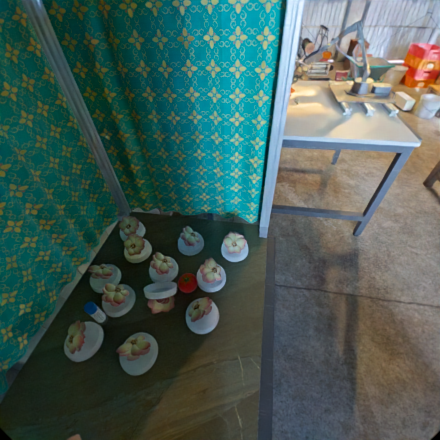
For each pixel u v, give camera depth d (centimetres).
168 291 62.1
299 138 131.5
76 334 56.3
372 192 217.2
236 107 60.3
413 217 192.5
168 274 71.7
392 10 503.4
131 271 75.1
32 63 53.7
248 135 65.6
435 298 143.1
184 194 85.2
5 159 49.5
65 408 50.4
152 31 51.4
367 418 104.7
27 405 50.8
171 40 52.0
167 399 51.1
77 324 56.8
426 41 529.1
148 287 67.4
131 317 64.5
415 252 167.8
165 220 91.1
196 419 48.5
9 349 54.3
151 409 49.9
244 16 47.0
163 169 79.8
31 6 47.5
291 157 265.7
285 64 47.3
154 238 84.8
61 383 53.8
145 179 85.3
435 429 98.5
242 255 75.7
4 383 52.9
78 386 53.3
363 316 137.3
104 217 86.5
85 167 73.5
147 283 71.9
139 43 53.9
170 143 71.1
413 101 332.7
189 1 47.1
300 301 145.5
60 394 52.3
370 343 126.8
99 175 79.2
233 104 59.6
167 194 88.3
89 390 52.7
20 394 52.3
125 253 78.0
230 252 75.5
